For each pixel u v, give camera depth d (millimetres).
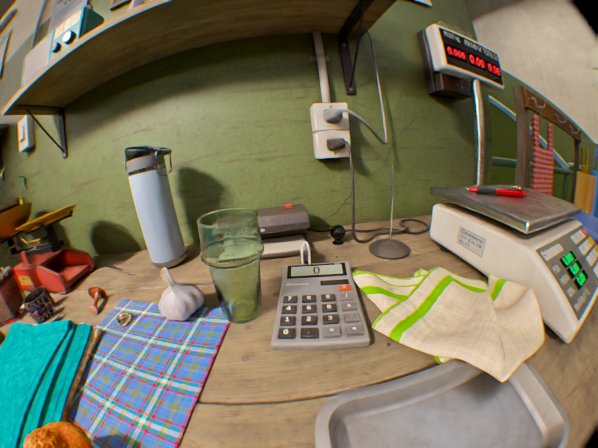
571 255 116
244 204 512
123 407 132
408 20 342
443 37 228
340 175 498
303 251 370
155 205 364
